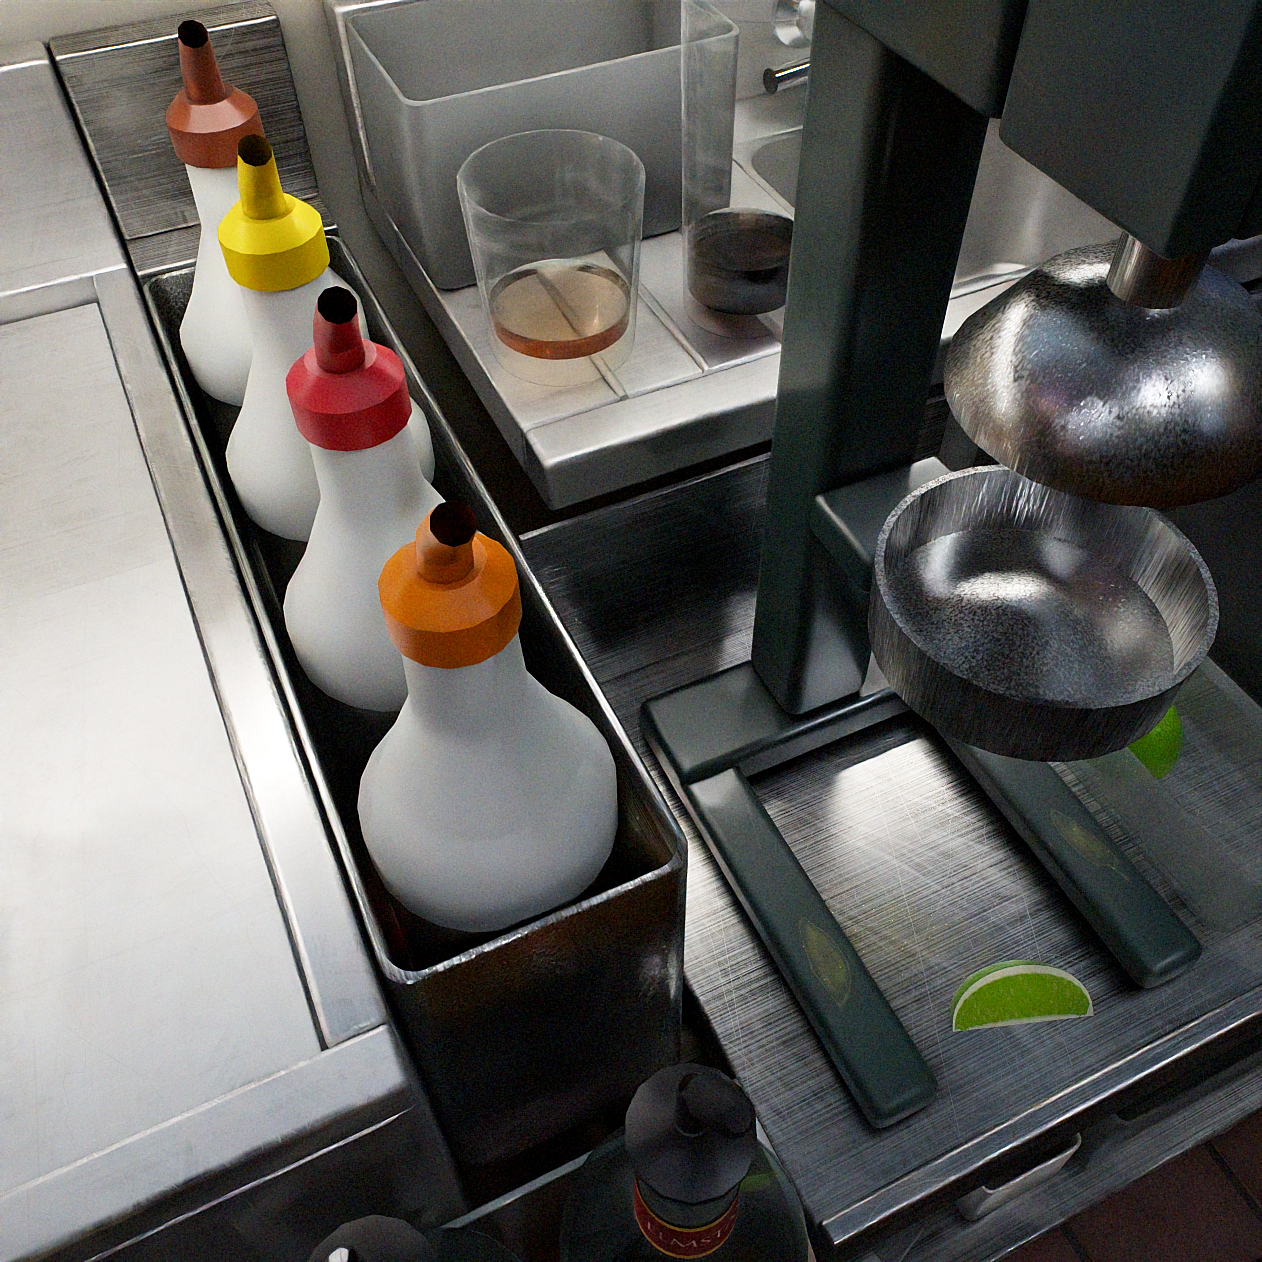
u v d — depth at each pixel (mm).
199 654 472
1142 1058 502
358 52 591
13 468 555
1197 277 303
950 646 411
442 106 546
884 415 457
